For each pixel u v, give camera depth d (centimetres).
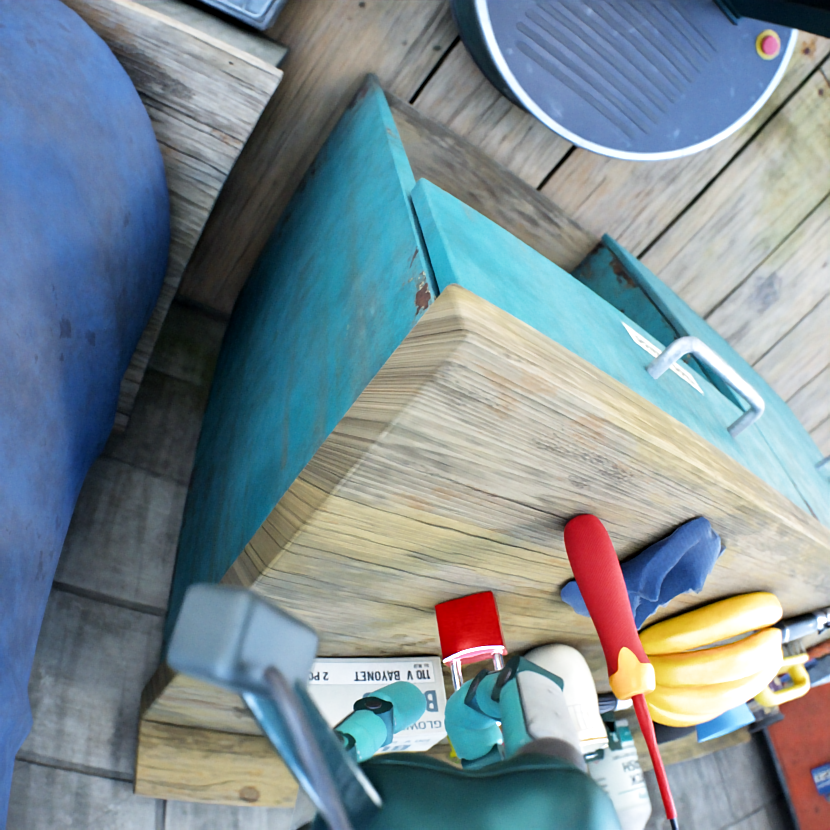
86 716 50.0
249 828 52.0
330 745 9.1
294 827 12.3
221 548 46.0
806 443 105.7
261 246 102.2
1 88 21.5
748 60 59.9
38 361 25.2
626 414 22.9
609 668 21.8
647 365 37.2
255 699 8.9
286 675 9.1
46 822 38.9
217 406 76.4
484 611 31.3
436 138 79.7
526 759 10.6
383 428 21.2
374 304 33.0
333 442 25.1
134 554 68.1
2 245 21.8
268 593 29.5
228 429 61.7
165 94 41.6
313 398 36.8
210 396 88.1
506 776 10.1
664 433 24.9
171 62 39.5
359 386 30.3
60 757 44.9
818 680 86.0
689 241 111.5
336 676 36.5
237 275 106.1
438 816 8.8
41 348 25.5
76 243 28.9
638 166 97.6
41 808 39.6
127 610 62.2
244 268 105.2
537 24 57.0
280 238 84.3
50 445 26.9
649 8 55.1
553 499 25.8
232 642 8.2
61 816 40.4
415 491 23.9
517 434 21.9
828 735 104.0
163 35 37.5
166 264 51.8
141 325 47.3
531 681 15.0
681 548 29.5
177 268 55.5
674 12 55.3
